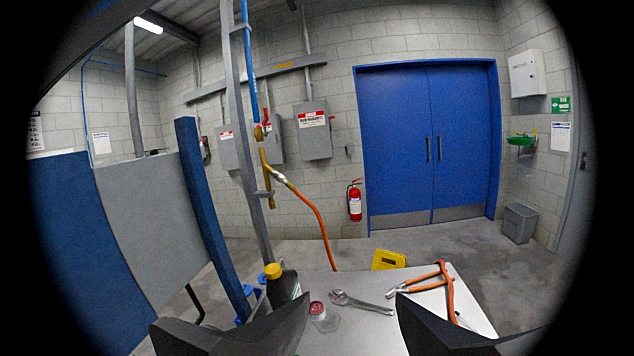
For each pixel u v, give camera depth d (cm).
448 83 177.4
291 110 205.9
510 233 140.6
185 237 37.3
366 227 218.8
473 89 171.5
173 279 31.3
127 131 191.6
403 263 96.1
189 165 38.4
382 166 214.5
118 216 22.9
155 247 29.1
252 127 207.5
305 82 196.0
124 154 186.8
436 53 160.6
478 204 197.6
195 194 39.9
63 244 13.2
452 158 194.7
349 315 42.2
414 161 205.4
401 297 8.1
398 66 182.4
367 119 206.4
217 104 222.2
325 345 34.4
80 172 17.3
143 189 28.6
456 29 148.3
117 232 22.2
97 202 19.6
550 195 107.2
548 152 108.2
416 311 6.4
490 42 141.4
